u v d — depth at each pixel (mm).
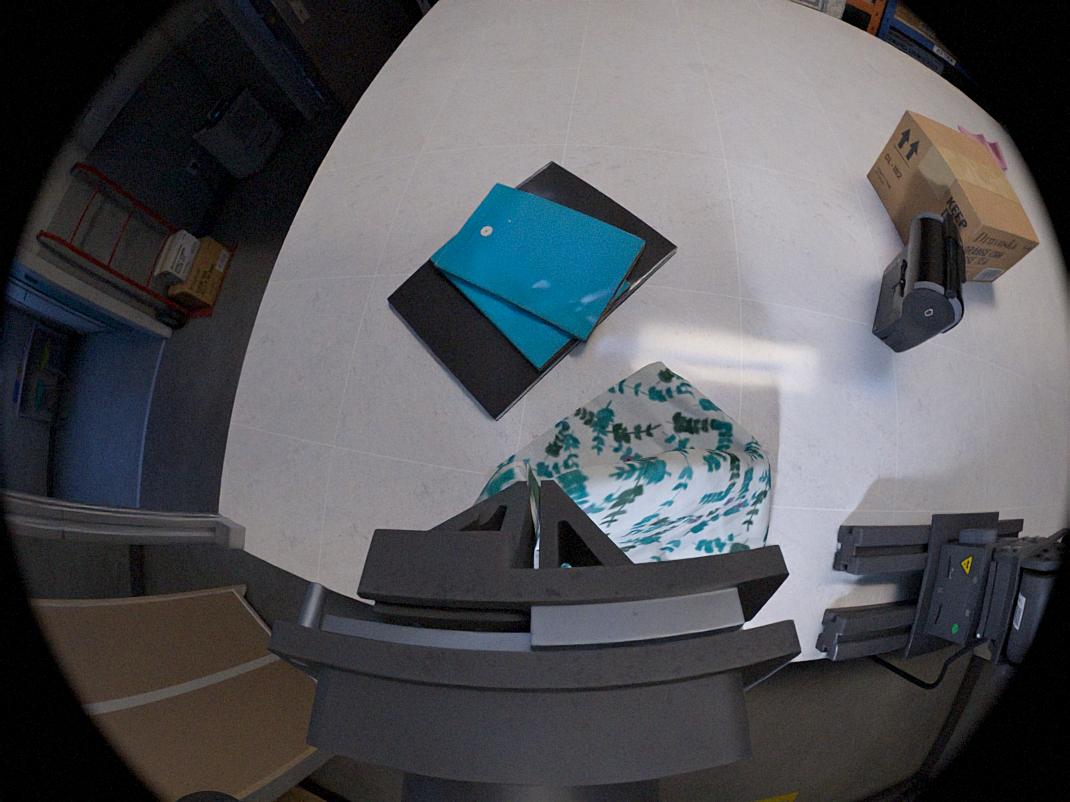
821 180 352
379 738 51
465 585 73
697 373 334
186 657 686
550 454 338
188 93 1102
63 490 1737
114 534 207
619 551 104
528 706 57
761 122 379
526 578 74
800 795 736
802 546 289
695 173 374
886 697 774
